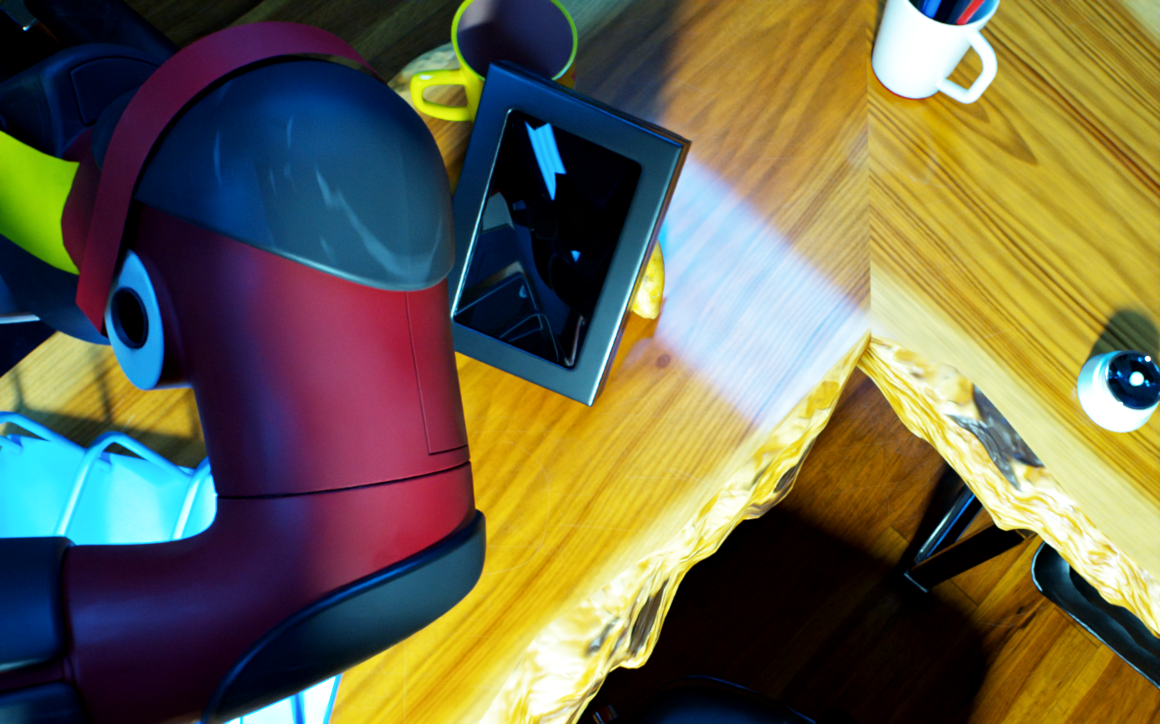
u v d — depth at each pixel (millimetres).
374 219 300
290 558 306
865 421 1600
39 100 339
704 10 837
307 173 286
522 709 690
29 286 359
